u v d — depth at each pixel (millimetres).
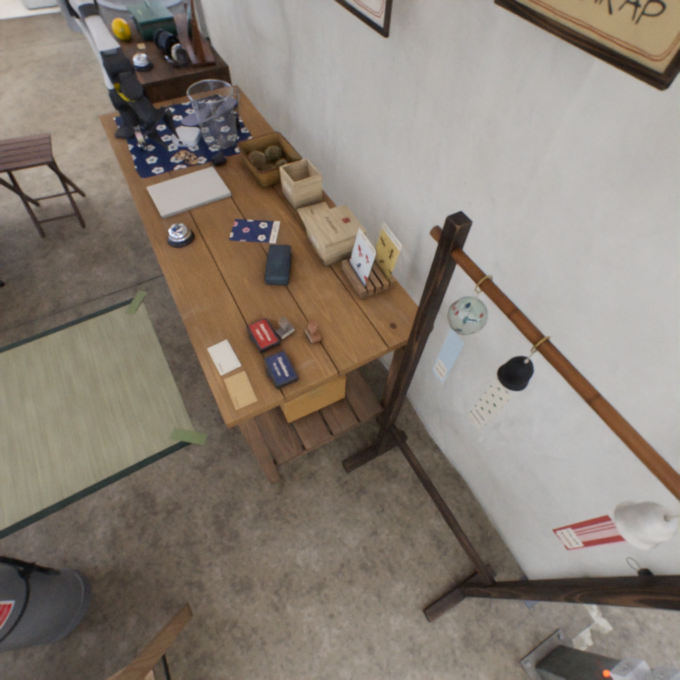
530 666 1272
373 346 1045
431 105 903
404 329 1076
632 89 576
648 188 600
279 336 1038
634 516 523
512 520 1361
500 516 1429
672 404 720
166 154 1474
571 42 531
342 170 1453
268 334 1037
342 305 1114
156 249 1213
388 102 1066
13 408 1702
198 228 1267
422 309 812
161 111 1305
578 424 926
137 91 1219
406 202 1167
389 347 1045
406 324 1085
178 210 1293
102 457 1600
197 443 1639
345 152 1380
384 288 1134
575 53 619
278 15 1463
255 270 1176
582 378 531
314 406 1481
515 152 781
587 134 654
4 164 1960
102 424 1673
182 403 1734
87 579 1369
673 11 437
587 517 1006
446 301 1204
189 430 1669
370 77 1091
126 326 1941
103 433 1652
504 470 1293
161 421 1687
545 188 756
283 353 1007
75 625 1298
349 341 1051
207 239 1241
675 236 597
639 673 903
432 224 1090
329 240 1129
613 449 857
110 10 2663
